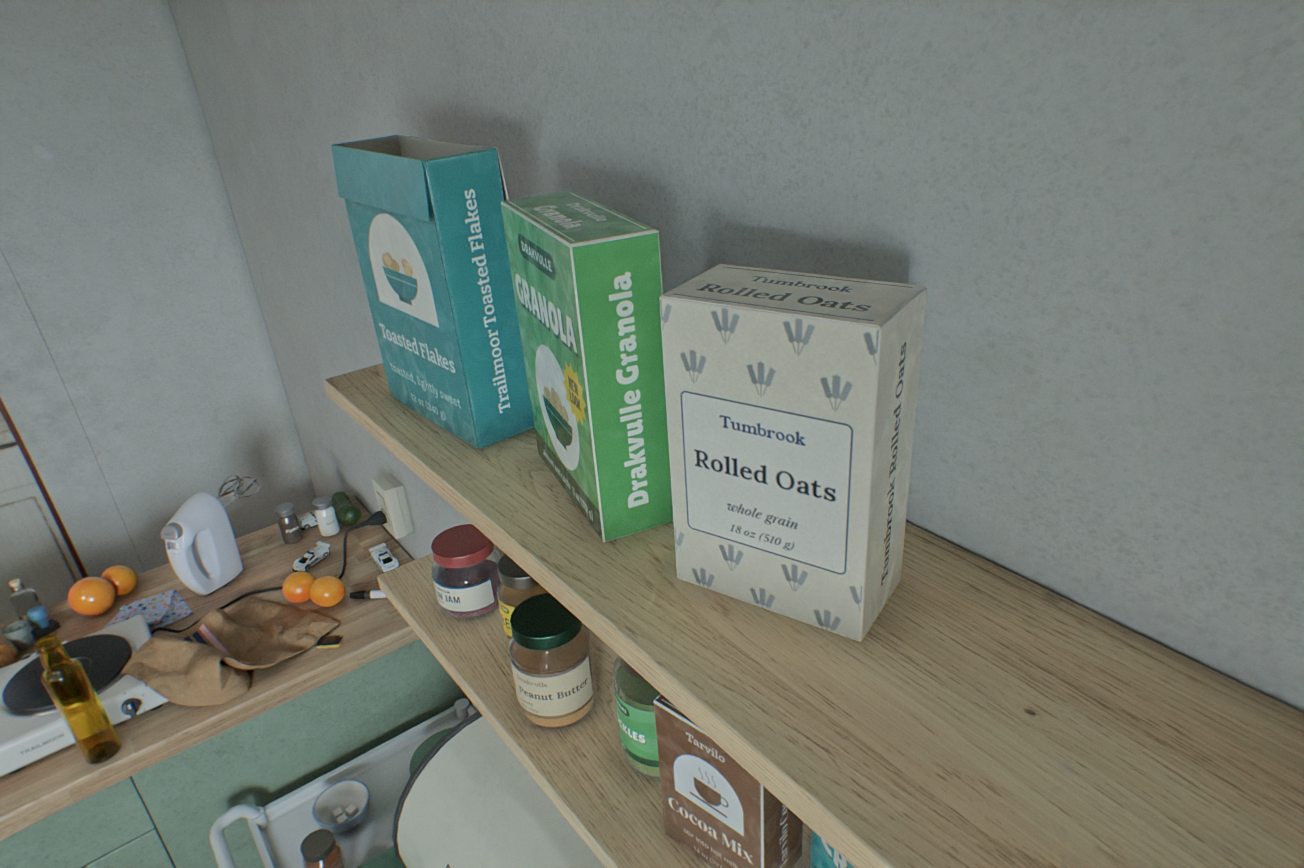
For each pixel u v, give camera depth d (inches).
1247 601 17.37
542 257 22.44
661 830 27.82
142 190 78.98
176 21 75.62
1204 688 17.85
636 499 23.87
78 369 80.69
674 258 28.86
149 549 90.18
